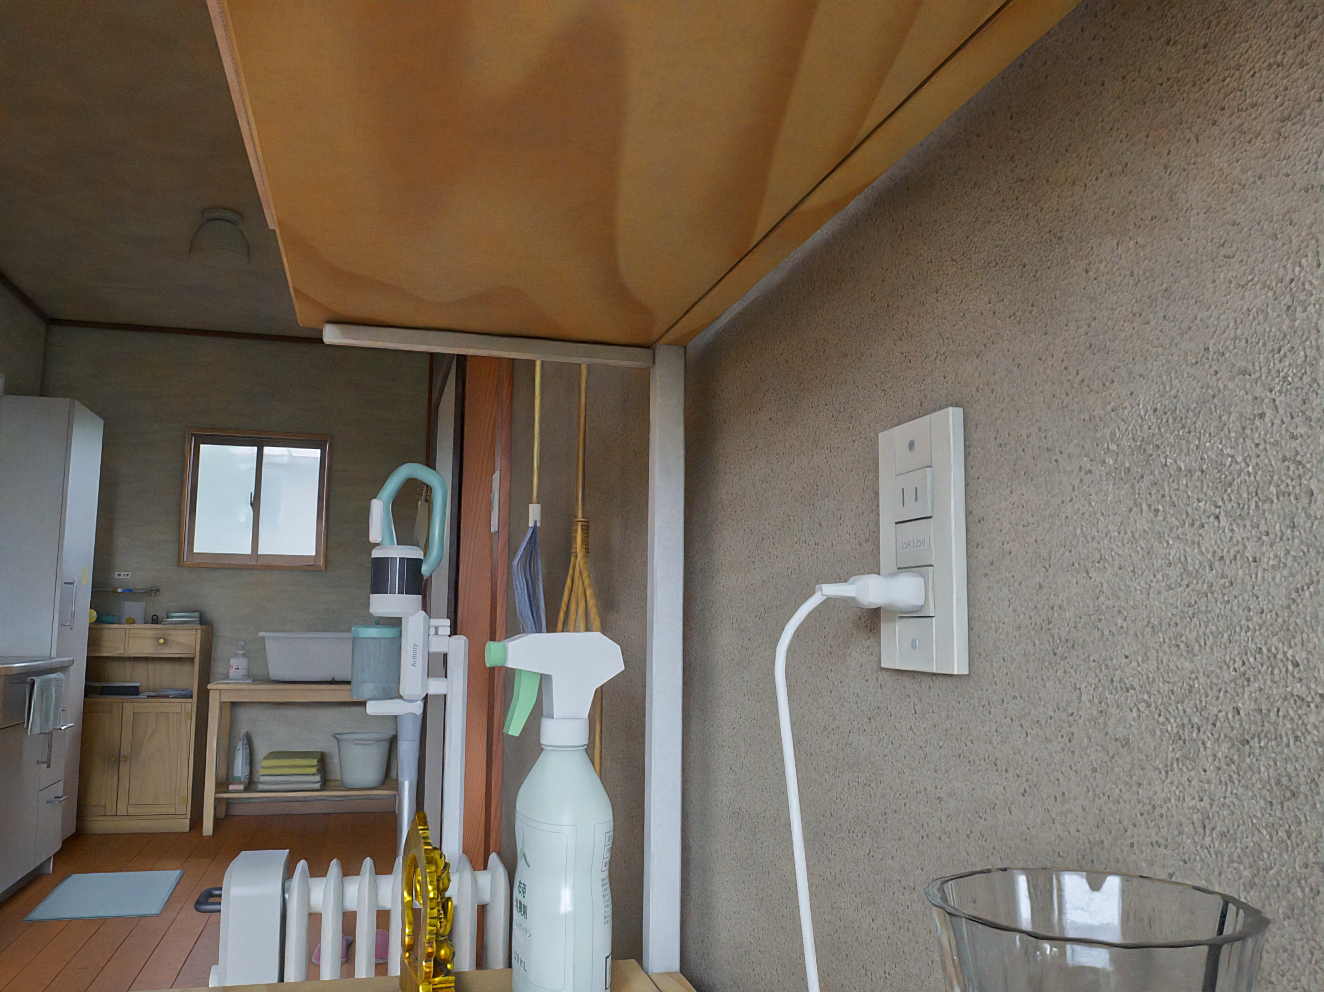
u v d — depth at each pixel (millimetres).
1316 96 292
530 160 498
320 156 495
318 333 5246
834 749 584
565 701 723
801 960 614
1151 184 357
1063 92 407
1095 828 371
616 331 792
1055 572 401
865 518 560
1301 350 295
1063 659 393
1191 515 334
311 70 417
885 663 516
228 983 1327
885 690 529
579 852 681
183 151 3192
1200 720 326
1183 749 332
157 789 4569
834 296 610
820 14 375
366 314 754
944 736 473
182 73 2727
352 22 382
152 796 4560
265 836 4525
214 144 3144
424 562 1790
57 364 5003
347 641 4800
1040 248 418
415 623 1759
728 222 573
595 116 454
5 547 3882
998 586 437
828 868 584
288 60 409
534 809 698
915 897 491
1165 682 342
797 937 621
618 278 670
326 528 5243
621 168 506
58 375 4998
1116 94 376
